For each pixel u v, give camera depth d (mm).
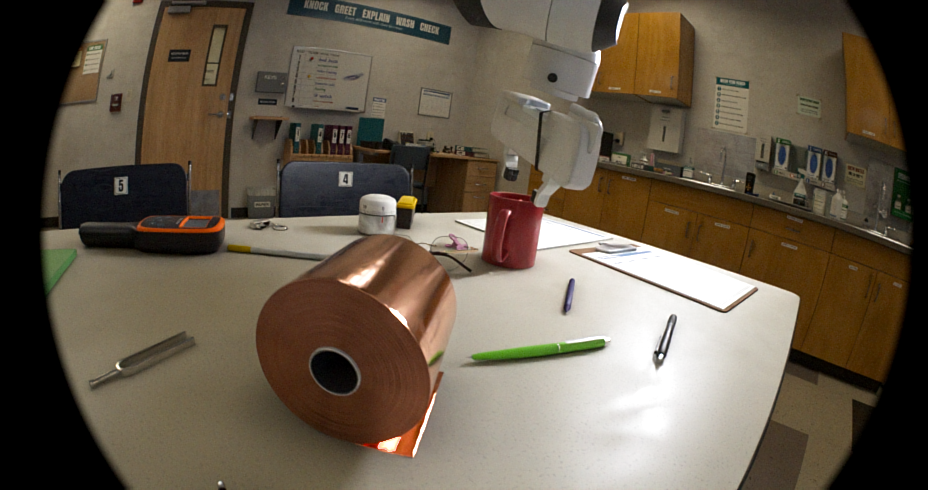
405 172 1464
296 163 1228
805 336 1671
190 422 168
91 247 348
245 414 195
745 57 2324
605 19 329
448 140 4824
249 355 258
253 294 360
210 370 224
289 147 3403
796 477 828
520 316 415
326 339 184
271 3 3027
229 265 419
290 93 3460
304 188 1260
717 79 2552
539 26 357
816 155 1926
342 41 3649
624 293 523
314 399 194
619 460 205
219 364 235
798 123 2064
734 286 596
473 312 411
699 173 2761
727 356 347
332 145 3620
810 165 1980
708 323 436
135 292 288
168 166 898
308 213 1280
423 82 4394
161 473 119
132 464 112
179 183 927
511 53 4268
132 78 2309
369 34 3810
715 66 2547
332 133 3592
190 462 138
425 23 4178
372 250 232
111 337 206
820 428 1070
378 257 223
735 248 2076
